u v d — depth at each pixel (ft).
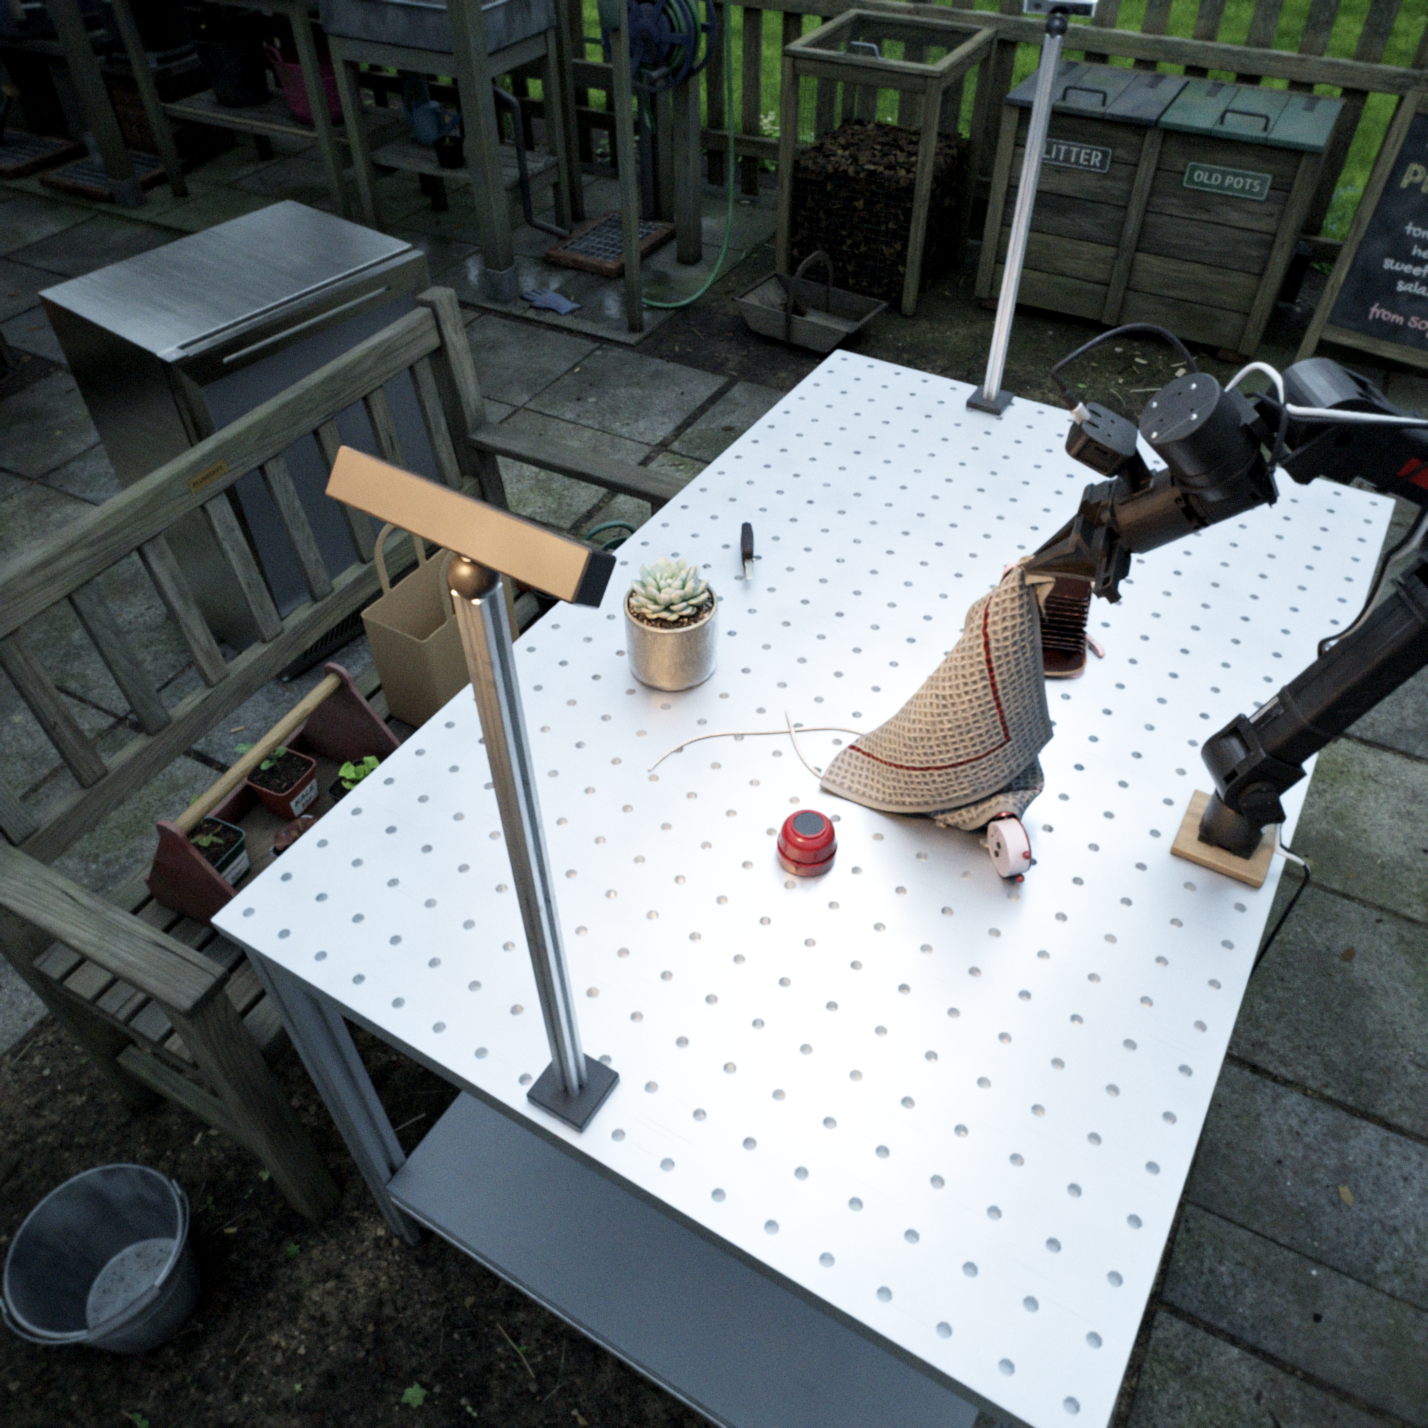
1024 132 11.461
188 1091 5.608
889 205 12.151
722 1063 3.347
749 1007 3.479
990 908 3.732
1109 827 3.971
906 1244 2.975
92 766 5.321
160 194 15.526
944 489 5.467
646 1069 3.335
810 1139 3.180
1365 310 11.134
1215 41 11.602
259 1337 5.317
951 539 5.179
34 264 13.952
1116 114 10.857
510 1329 5.337
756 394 11.507
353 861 3.900
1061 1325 2.831
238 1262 5.558
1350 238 10.978
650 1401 5.119
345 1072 4.486
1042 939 3.644
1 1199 5.778
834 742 4.305
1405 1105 6.067
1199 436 2.650
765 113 17.423
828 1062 3.346
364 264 7.550
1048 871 3.837
